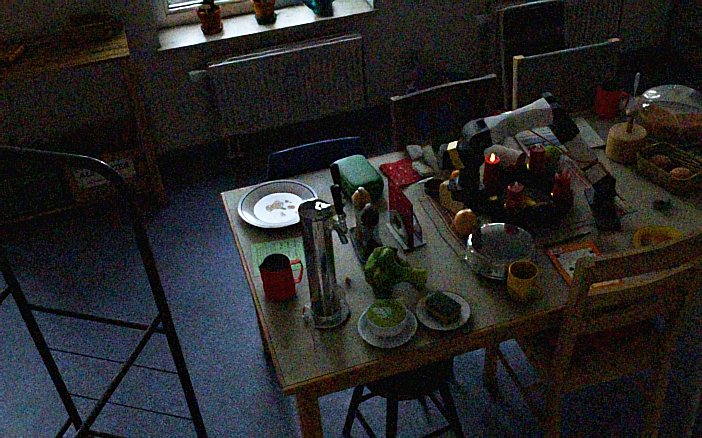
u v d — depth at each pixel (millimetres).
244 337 3053
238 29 3838
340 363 1942
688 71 4578
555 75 2863
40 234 3650
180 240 3559
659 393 2396
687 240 1936
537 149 2405
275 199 2501
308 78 3938
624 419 2655
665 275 2024
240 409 2774
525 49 4138
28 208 3612
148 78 3787
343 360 1949
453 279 2165
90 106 3773
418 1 4023
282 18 3917
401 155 2676
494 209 2334
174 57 3768
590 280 1913
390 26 4055
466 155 2130
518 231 2208
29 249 3564
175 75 3823
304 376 1915
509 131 2098
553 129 2129
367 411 2738
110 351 3031
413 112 2680
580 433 2620
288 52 3807
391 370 2041
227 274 3356
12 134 3727
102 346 3055
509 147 2680
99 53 3313
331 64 3933
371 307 2002
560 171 2302
